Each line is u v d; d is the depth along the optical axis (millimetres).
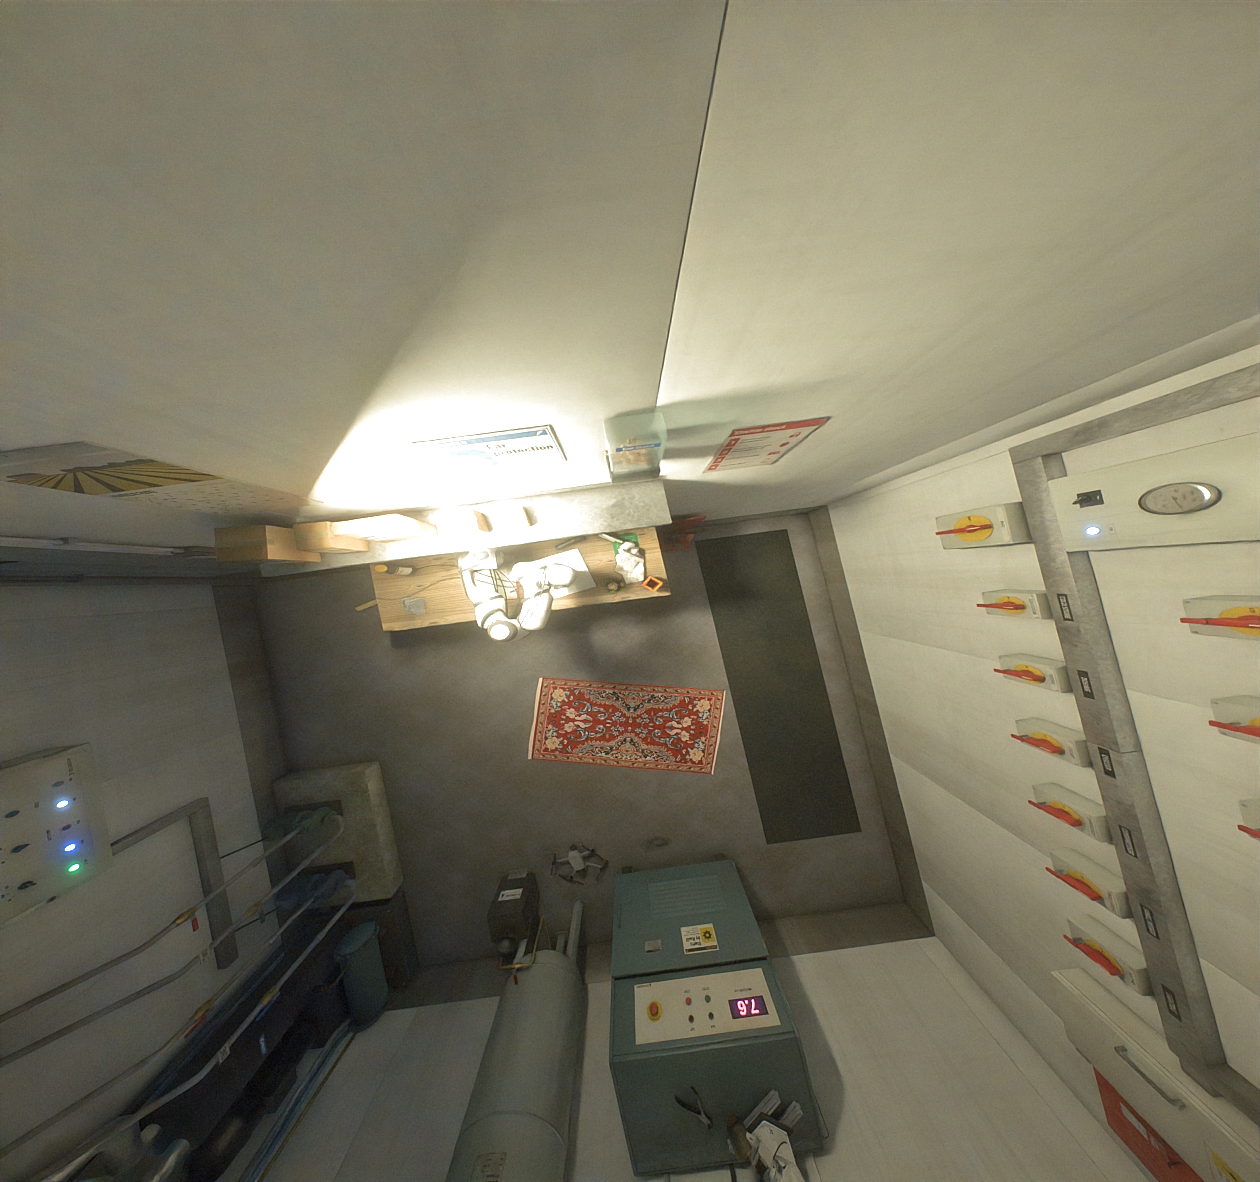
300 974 1989
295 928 2288
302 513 1019
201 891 1896
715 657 2495
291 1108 1806
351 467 746
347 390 490
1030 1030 1669
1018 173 312
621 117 239
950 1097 1563
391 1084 1848
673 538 2253
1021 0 210
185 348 382
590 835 2457
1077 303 509
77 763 1485
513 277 349
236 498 828
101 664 1731
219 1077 1579
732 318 447
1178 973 1034
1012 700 1396
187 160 232
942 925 2117
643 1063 1451
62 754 1453
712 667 2493
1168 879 1038
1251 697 826
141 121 212
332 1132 1703
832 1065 1708
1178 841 1018
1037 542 1134
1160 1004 1094
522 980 1907
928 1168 1394
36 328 336
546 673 2490
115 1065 1511
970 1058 1672
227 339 378
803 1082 1449
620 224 310
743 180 288
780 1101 1420
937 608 1641
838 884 2448
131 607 1881
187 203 255
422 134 234
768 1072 1451
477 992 2225
